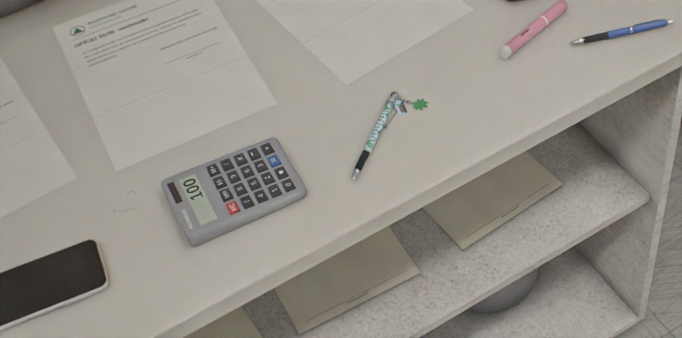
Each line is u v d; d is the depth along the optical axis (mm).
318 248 1120
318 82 1279
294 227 1138
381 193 1162
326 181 1177
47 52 1338
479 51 1300
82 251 1120
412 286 1563
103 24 1365
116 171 1202
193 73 1298
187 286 1095
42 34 1360
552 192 1665
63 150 1227
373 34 1327
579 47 1295
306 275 1585
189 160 1207
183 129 1237
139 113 1259
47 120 1260
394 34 1325
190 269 1109
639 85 1278
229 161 1180
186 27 1354
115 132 1240
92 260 1112
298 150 1209
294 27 1344
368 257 1600
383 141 1211
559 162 1704
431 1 1362
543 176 1683
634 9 1335
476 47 1304
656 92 1481
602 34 1294
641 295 1878
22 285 1095
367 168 1186
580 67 1273
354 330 1519
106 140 1233
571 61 1280
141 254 1124
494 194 1666
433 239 1617
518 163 1706
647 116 1538
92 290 1087
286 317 1539
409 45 1310
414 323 1522
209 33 1344
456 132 1215
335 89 1269
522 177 1685
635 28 1299
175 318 1070
